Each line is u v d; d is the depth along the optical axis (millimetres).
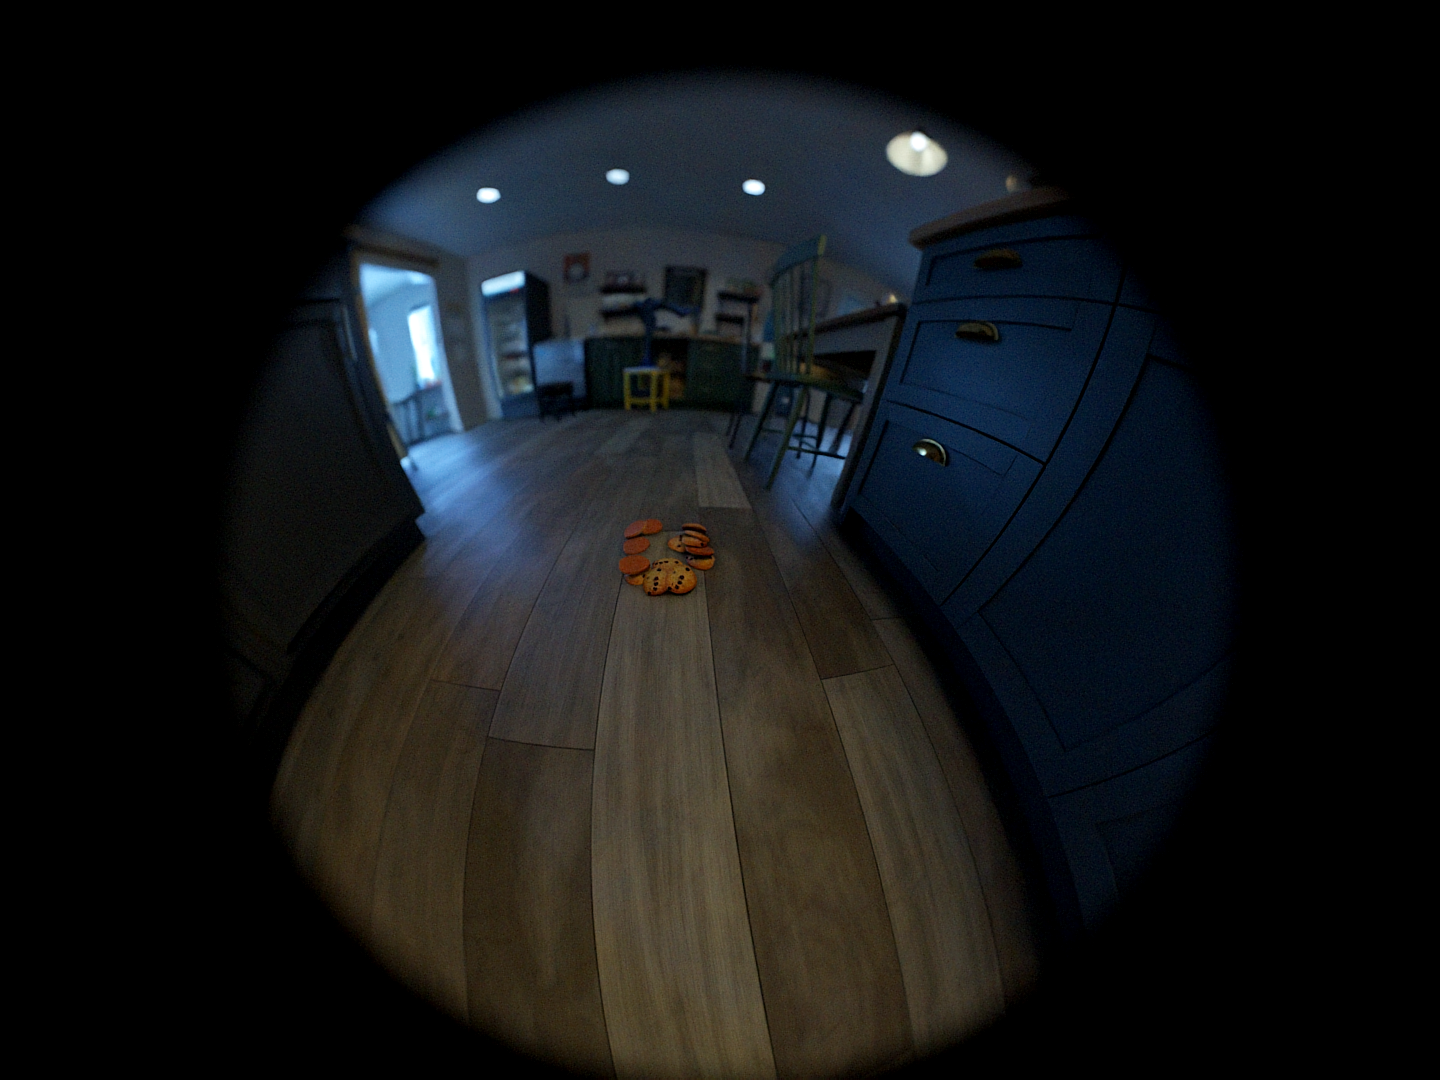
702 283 1869
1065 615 180
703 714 336
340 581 203
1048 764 153
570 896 133
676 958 100
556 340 1745
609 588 487
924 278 248
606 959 85
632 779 256
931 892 139
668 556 582
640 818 223
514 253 1023
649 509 733
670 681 367
